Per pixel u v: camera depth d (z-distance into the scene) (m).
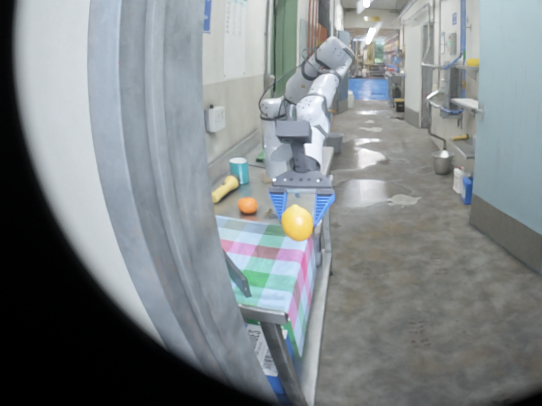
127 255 0.224
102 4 0.234
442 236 2.432
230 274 0.580
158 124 0.287
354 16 11.028
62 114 0.223
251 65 1.843
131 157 0.242
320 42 4.384
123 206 0.228
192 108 0.394
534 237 1.838
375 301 1.577
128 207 0.229
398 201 3.187
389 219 2.770
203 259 0.349
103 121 0.230
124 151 0.233
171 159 0.323
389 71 12.972
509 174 2.202
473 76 3.708
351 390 0.824
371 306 1.524
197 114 0.408
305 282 0.732
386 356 1.086
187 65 0.384
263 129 1.318
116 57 0.234
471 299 1.559
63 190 0.217
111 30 0.234
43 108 0.219
